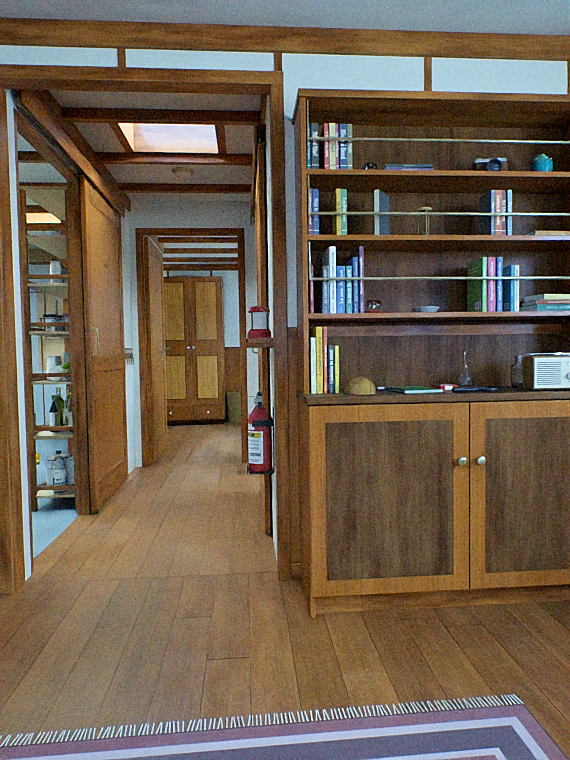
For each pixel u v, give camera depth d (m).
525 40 2.203
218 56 2.129
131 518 3.115
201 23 2.099
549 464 1.930
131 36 2.080
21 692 1.513
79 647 1.743
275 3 1.986
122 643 1.763
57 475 3.316
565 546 1.949
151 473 4.295
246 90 2.186
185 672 1.596
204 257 7.135
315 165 1.984
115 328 3.801
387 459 1.882
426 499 1.899
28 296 3.224
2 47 2.064
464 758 1.237
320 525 1.876
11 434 2.153
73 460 3.428
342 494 1.875
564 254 2.250
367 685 1.520
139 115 2.813
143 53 2.106
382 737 1.308
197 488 3.789
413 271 2.219
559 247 2.185
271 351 2.549
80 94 2.652
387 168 2.013
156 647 1.735
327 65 2.164
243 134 3.167
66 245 3.222
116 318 3.836
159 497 3.567
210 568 2.369
